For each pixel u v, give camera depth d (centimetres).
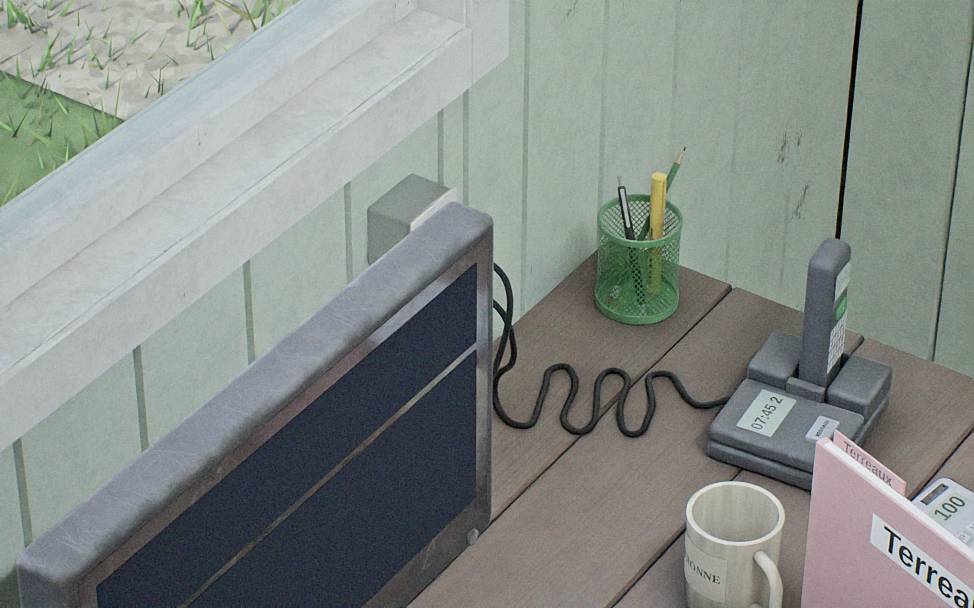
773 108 315.4
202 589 196.5
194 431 193.5
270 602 205.3
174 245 223.4
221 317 232.9
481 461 226.9
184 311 227.9
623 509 251.8
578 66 271.9
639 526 249.9
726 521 242.2
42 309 216.0
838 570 227.9
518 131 266.0
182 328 228.5
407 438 214.7
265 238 233.0
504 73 259.8
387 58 245.9
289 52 238.7
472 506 228.3
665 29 285.3
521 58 261.6
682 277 280.2
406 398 212.4
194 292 226.7
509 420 260.8
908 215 337.4
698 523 240.5
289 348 201.1
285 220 234.7
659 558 246.9
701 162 303.9
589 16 270.3
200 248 225.2
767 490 254.1
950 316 341.4
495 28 254.0
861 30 327.8
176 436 193.1
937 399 264.9
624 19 276.8
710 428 255.6
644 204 295.3
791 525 250.3
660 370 267.1
